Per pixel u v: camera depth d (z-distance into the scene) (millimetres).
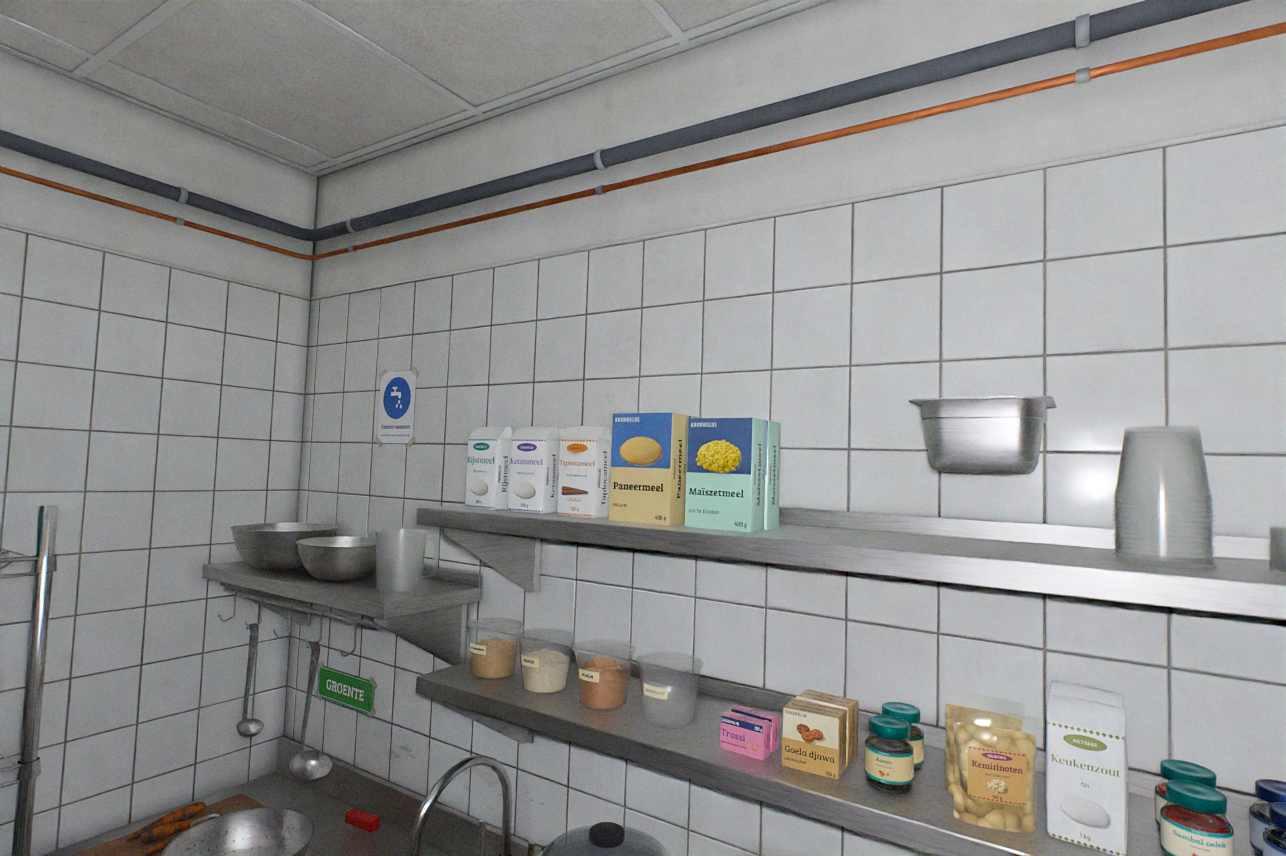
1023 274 1095
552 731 1193
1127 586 752
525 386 1659
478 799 1653
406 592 1587
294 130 1907
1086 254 1051
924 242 1180
